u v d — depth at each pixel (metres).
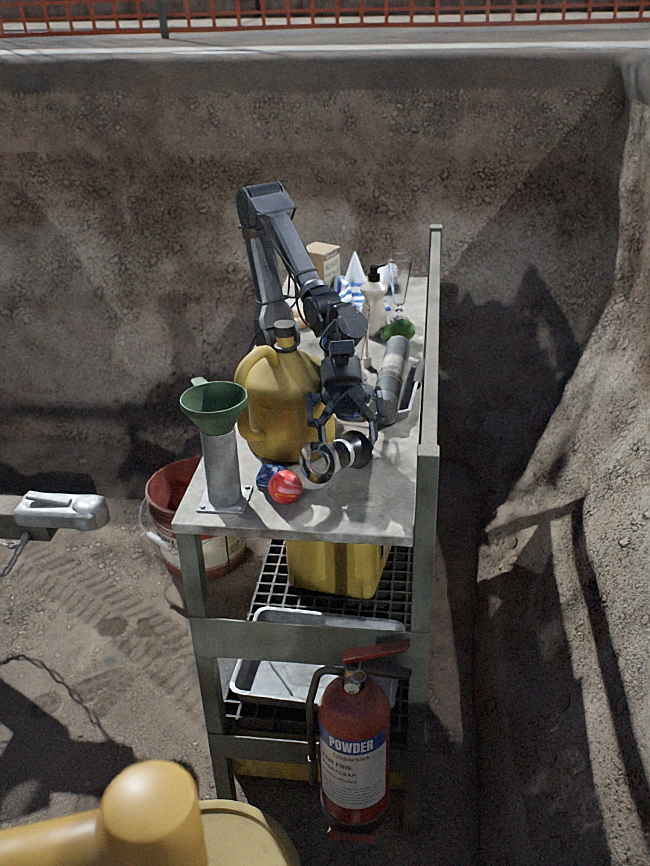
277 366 1.490
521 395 2.926
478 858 1.715
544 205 2.943
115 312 3.212
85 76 2.906
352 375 1.435
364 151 2.914
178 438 3.017
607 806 1.488
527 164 2.873
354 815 1.503
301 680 1.789
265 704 1.736
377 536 1.351
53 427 3.224
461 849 1.732
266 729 1.892
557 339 2.836
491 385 3.016
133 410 3.206
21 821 1.814
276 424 1.500
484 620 2.238
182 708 2.072
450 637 2.261
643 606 1.636
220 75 2.842
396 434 1.625
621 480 1.954
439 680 2.130
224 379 3.038
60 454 3.136
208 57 2.840
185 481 2.600
